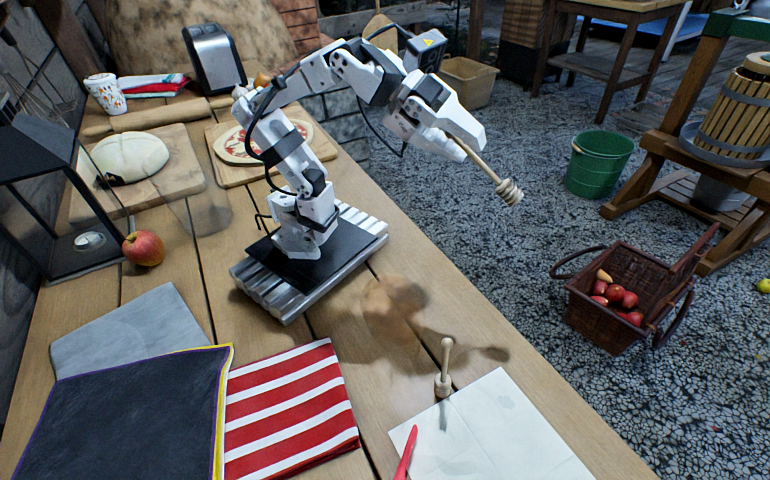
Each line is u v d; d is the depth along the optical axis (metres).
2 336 0.531
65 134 0.604
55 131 0.590
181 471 0.396
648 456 1.145
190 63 1.642
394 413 0.440
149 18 1.568
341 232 0.622
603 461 0.390
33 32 1.117
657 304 1.158
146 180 0.836
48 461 0.416
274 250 0.599
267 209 0.763
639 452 1.155
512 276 1.724
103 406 0.453
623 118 2.713
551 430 0.415
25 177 0.534
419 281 0.592
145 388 0.469
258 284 0.560
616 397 1.284
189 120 1.115
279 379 0.472
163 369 0.485
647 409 1.249
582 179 2.078
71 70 1.334
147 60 1.644
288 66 1.848
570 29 3.167
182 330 0.538
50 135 0.570
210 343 0.521
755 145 1.456
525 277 1.714
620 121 2.736
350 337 0.522
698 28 3.704
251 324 0.549
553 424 0.420
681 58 3.760
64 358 0.514
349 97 1.995
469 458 0.399
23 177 0.532
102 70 1.383
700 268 1.641
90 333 0.537
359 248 0.590
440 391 0.442
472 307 0.548
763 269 1.668
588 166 2.011
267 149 0.463
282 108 1.161
